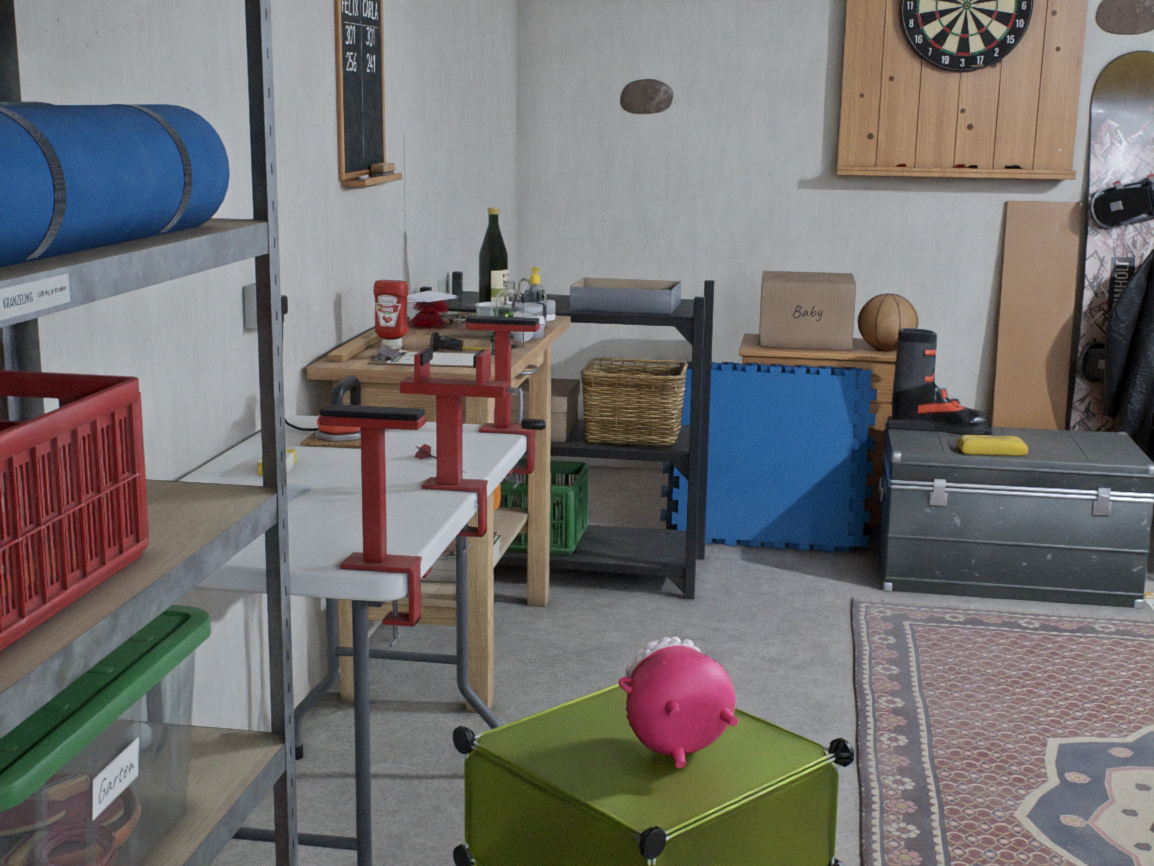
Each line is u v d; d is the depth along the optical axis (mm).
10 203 1329
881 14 5122
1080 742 3310
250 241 1868
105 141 1526
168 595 1677
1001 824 2930
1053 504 4183
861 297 5415
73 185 1440
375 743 3262
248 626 3028
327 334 3432
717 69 5318
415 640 3876
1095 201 5083
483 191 4981
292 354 3205
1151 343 4857
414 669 3681
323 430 2876
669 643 1967
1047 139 5122
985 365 5396
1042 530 4204
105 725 1578
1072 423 5243
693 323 4041
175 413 2623
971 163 5183
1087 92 5130
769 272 4922
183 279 2629
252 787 1973
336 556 2179
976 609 4159
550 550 4318
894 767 3170
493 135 5093
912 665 3740
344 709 3438
